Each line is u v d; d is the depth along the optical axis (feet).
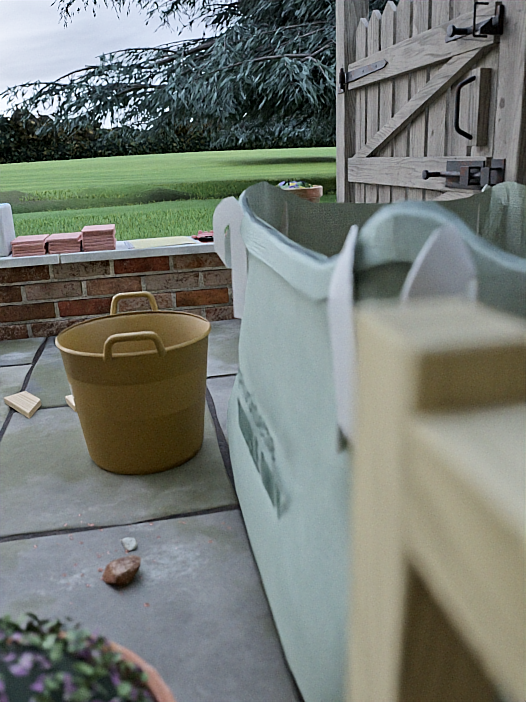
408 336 0.503
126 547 3.441
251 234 3.137
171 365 4.016
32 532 3.658
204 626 2.852
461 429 0.475
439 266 1.346
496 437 0.459
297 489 2.267
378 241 1.504
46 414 5.380
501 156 4.271
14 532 3.646
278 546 2.323
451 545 0.445
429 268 1.332
